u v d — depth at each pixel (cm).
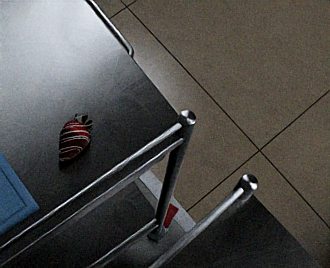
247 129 166.6
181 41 175.0
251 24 178.5
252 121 167.6
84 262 126.1
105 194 70.8
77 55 76.5
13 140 72.1
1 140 72.0
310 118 168.9
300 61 175.1
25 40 76.9
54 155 71.8
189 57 173.4
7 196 69.6
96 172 71.3
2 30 77.2
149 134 73.4
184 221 156.5
